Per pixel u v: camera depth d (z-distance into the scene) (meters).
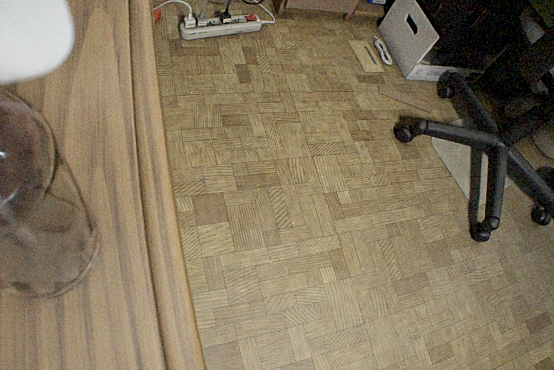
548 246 1.093
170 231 0.096
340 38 1.243
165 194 0.100
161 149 0.106
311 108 1.050
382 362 0.776
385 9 1.318
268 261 0.811
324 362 0.743
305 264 0.832
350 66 1.187
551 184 1.204
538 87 0.723
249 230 0.831
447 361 0.818
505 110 1.325
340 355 0.759
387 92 1.177
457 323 0.872
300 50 1.153
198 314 0.718
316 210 0.903
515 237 1.065
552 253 1.085
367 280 0.857
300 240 0.855
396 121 1.130
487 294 0.938
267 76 1.059
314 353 0.746
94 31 0.117
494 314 0.915
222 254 0.789
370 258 0.886
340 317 0.798
